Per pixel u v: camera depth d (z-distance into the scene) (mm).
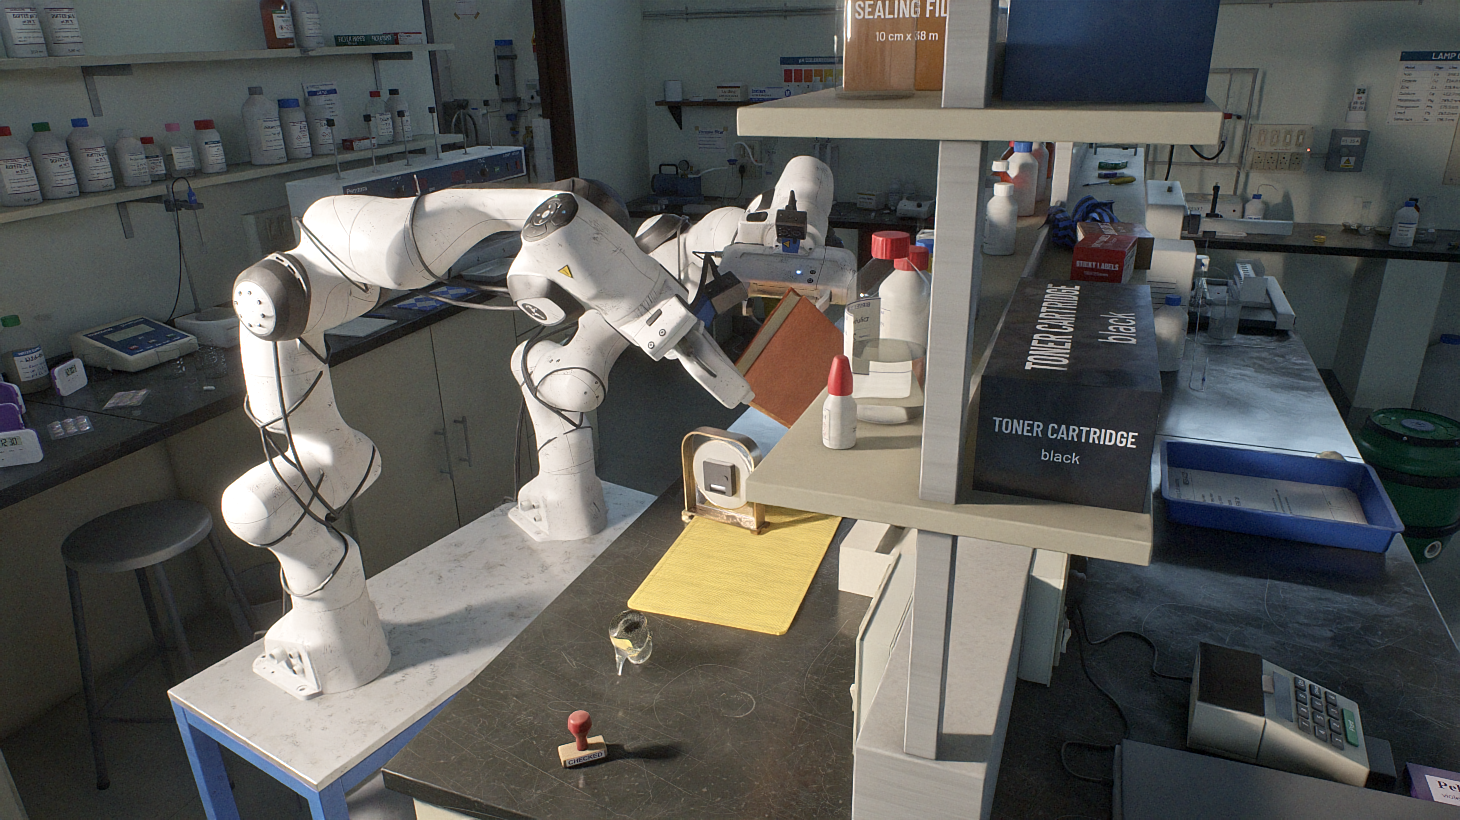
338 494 1412
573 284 1000
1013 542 725
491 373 3064
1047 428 728
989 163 4294
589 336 1818
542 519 1931
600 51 4727
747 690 1192
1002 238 1539
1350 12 3923
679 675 1223
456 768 1075
